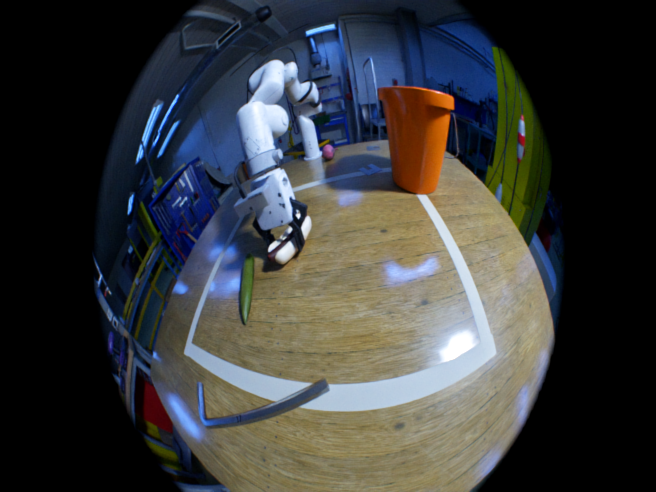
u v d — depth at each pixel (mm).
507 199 656
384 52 1496
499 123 454
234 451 125
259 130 235
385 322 238
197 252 598
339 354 226
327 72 2076
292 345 251
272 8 551
